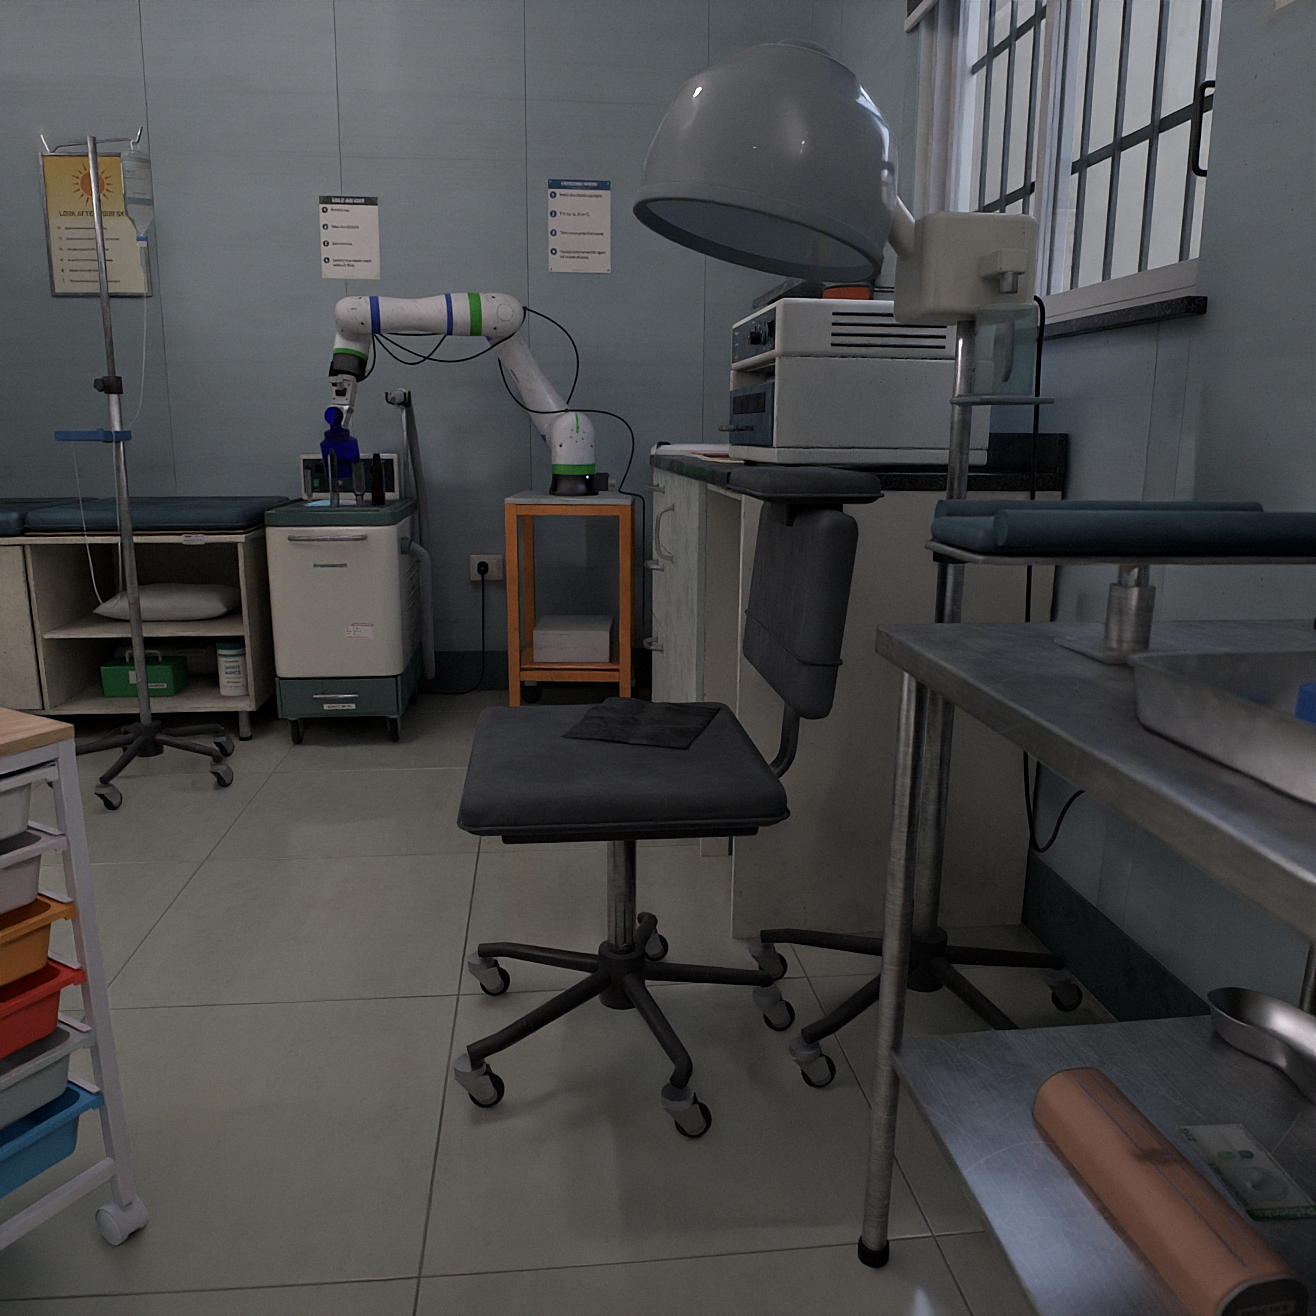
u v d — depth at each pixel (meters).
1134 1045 1.088
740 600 1.772
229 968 1.783
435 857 2.263
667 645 2.665
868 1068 1.517
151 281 3.307
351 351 2.997
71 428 3.379
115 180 3.223
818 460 1.743
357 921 1.963
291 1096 1.440
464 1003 1.686
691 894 2.092
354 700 2.983
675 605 2.491
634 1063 1.528
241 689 3.159
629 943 1.537
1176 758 0.600
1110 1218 0.843
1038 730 0.685
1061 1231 0.829
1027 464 1.878
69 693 3.116
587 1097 1.448
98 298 3.301
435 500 3.563
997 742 1.878
